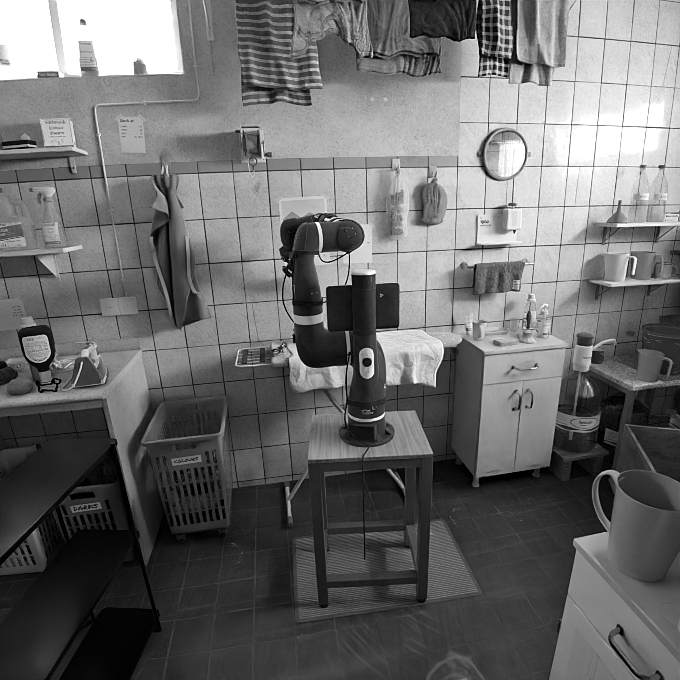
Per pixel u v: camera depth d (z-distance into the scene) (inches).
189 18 67.79
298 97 68.96
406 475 70.84
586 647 34.49
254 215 78.64
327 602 64.00
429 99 77.80
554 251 90.98
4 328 76.66
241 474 93.80
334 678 54.23
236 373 86.88
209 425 87.00
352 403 59.37
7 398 60.55
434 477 95.75
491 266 86.04
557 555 72.30
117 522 71.46
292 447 93.97
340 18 59.85
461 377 91.96
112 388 65.76
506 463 89.14
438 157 81.16
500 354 81.18
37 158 69.86
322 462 56.51
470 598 65.12
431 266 87.27
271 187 77.72
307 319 57.85
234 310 83.11
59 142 67.79
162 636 60.49
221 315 82.98
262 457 93.50
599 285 95.04
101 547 55.21
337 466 56.84
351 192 80.37
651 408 108.70
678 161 89.80
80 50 66.96
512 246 89.01
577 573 35.36
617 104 83.88
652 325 94.80
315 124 75.87
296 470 95.85
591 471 93.60
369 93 75.82
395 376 76.57
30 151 64.11
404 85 76.39
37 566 71.62
